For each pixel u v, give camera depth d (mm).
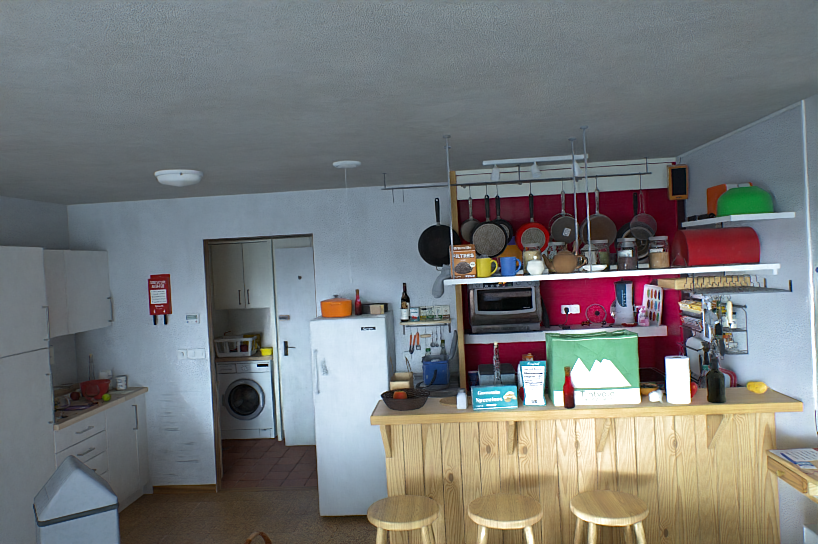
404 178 4699
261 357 6680
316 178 4451
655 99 2594
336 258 5133
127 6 1429
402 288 5097
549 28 1708
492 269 3275
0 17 1453
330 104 2403
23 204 4755
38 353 3961
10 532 3640
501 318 4615
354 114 2585
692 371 3925
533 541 2605
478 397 3005
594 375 2987
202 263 5216
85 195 4733
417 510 2741
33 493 3850
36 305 3965
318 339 4515
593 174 4393
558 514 3209
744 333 3416
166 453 5265
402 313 4937
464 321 5058
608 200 4965
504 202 5025
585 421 3192
